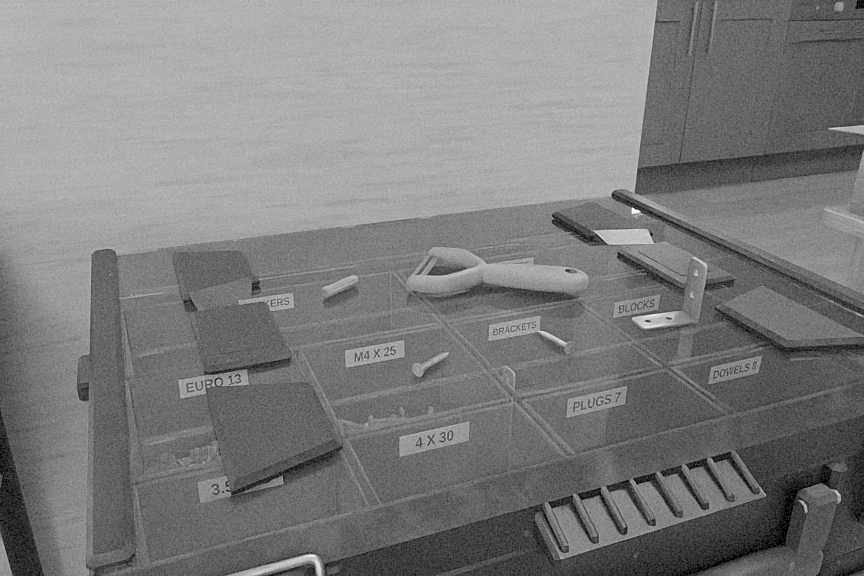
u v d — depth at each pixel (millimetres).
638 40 804
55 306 681
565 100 798
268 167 706
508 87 767
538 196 831
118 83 632
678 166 3505
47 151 631
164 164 670
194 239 705
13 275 658
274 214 725
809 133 3669
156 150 663
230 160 690
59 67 611
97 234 671
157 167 669
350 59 697
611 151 844
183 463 510
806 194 3535
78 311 690
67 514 763
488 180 799
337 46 688
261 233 728
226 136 681
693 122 3376
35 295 671
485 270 526
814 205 3377
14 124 614
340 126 717
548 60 773
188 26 635
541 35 759
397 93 726
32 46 598
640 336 659
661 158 3385
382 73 713
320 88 696
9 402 698
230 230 715
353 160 735
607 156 845
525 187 820
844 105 3697
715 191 3569
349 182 742
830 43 3515
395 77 719
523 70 766
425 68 727
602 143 836
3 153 619
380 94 720
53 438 727
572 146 823
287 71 679
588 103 810
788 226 3106
